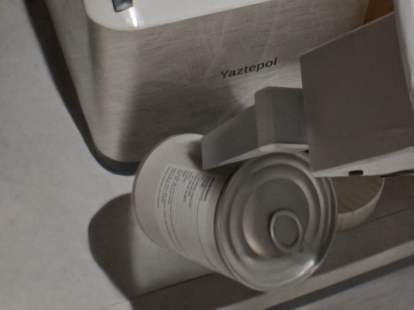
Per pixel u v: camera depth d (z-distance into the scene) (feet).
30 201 2.088
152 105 1.984
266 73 2.120
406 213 2.233
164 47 1.861
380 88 0.902
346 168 0.939
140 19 1.777
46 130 2.290
